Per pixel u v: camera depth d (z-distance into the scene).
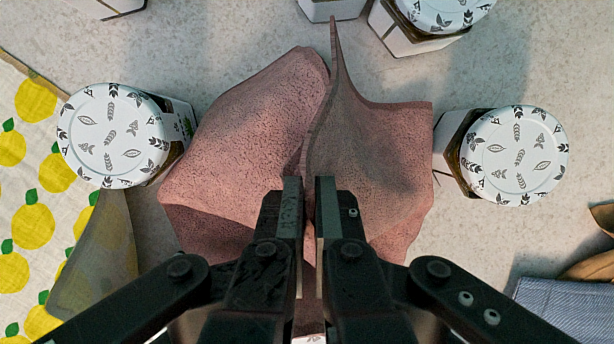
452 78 0.184
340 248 0.078
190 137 0.166
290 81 0.134
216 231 0.186
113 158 0.136
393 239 0.189
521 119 0.137
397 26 0.150
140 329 0.059
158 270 0.071
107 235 0.152
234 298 0.064
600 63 0.184
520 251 0.199
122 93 0.132
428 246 0.198
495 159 0.139
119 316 0.061
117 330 0.058
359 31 0.180
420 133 0.168
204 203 0.154
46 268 0.194
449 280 0.069
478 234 0.197
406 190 0.156
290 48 0.180
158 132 0.134
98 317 0.061
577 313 0.188
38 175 0.186
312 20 0.171
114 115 0.134
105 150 0.136
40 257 0.193
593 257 0.190
